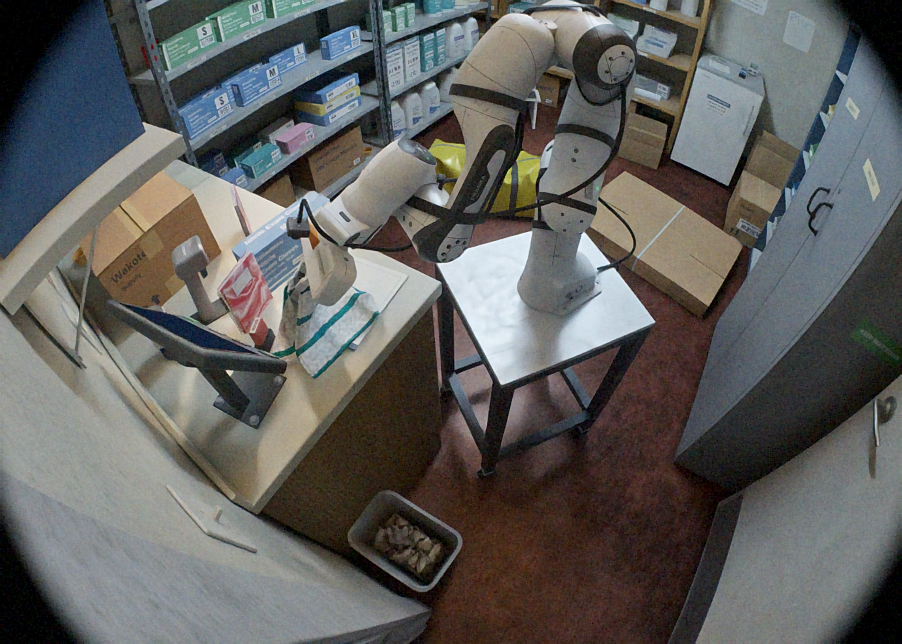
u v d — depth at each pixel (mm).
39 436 153
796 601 658
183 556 177
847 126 821
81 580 77
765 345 1116
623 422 1707
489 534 1458
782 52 2034
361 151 2470
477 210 678
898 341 655
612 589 1313
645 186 2478
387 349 865
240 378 801
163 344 490
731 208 2368
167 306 915
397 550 1191
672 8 2288
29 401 170
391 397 1019
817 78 1975
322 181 2336
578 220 768
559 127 725
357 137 2375
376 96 2360
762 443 1198
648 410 1735
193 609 129
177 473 439
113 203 286
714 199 2618
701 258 2123
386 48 2151
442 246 687
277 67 1634
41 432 159
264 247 848
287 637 181
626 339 1067
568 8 523
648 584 1311
